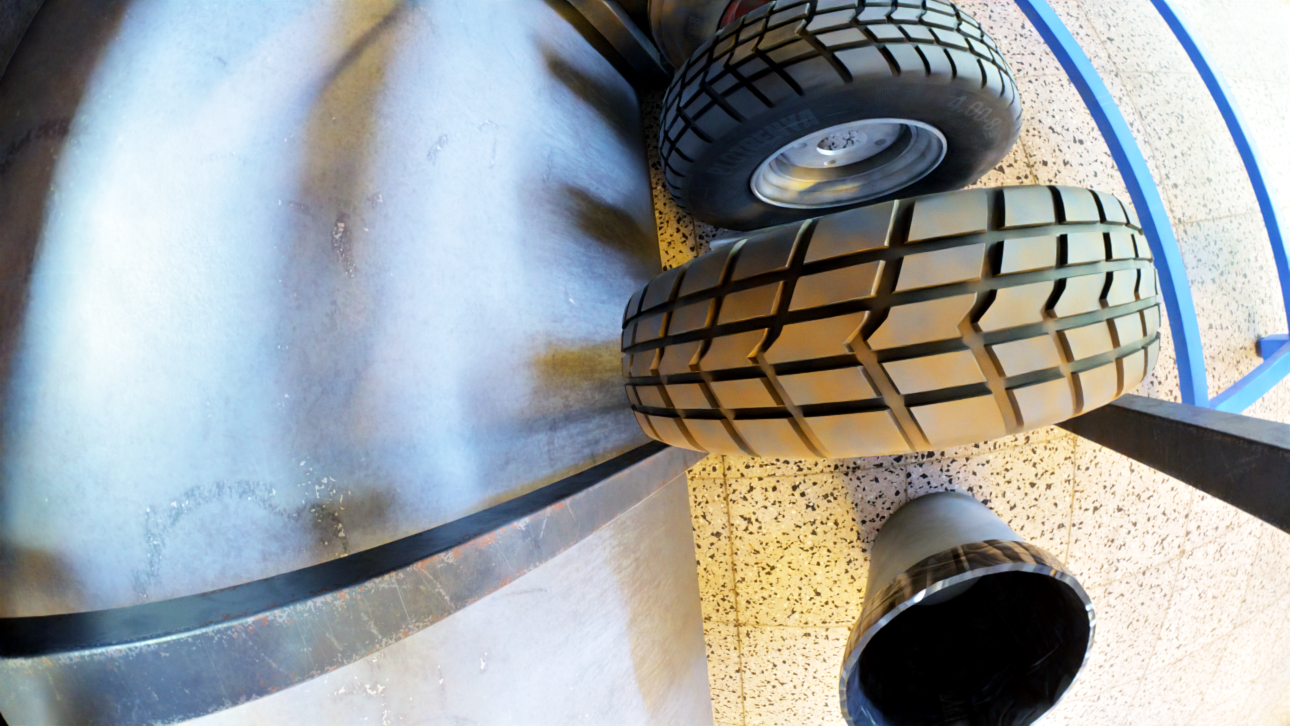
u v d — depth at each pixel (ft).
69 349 0.225
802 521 2.057
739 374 0.645
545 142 1.609
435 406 1.004
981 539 1.082
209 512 0.436
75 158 0.210
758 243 0.632
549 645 1.144
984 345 0.445
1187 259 1.095
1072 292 0.397
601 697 1.282
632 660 1.527
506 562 0.818
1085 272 0.407
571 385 1.553
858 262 0.535
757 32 0.881
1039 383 0.413
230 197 0.554
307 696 0.453
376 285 0.892
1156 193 0.953
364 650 0.467
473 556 0.745
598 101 2.075
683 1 1.330
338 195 0.805
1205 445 0.351
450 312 1.100
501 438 1.195
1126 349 0.399
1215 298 0.975
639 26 2.134
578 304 1.676
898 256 0.505
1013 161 1.640
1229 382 0.884
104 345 0.297
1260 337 0.722
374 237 0.897
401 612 0.560
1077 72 1.125
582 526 1.085
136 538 0.279
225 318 0.542
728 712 2.106
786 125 0.985
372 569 0.563
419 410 0.956
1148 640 0.890
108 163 0.285
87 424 0.243
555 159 1.661
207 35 0.431
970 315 0.453
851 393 0.521
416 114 1.030
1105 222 0.416
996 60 0.757
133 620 0.169
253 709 0.332
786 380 0.575
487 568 0.767
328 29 0.733
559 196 1.656
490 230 1.283
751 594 2.138
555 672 1.125
